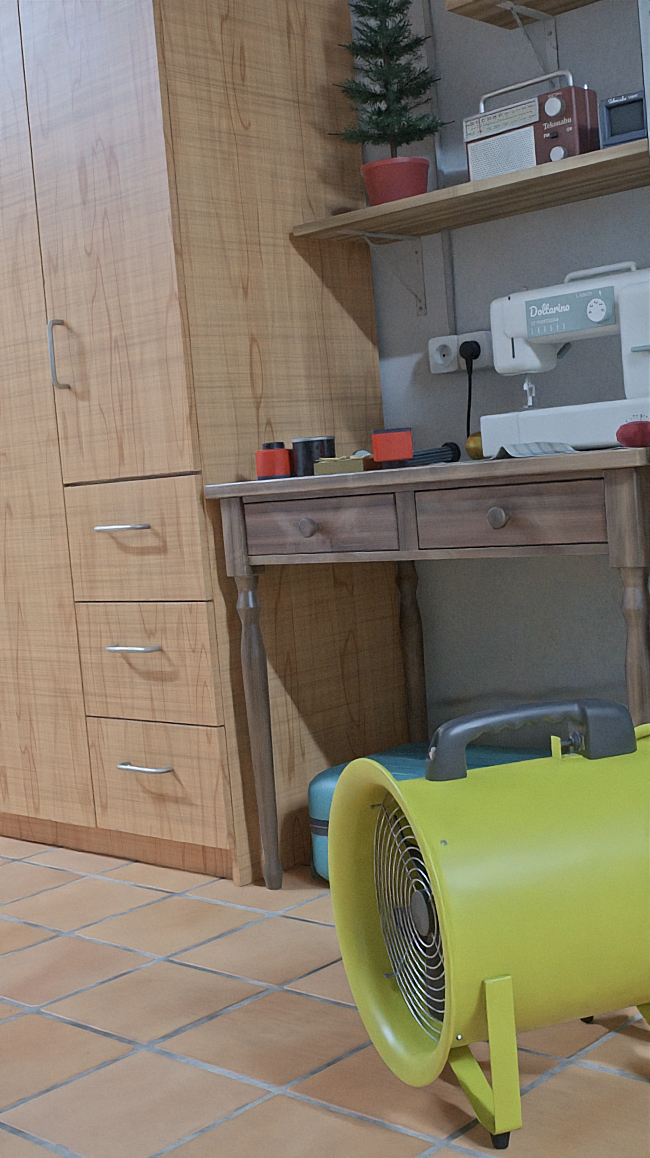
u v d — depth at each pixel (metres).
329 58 2.897
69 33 2.718
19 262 2.904
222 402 2.669
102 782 2.912
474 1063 1.648
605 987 1.605
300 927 2.416
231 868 2.747
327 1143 1.615
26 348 2.920
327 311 2.885
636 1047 1.805
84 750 2.941
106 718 2.884
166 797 2.779
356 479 2.353
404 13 2.759
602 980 1.595
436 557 2.292
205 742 2.682
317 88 2.869
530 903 1.547
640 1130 1.580
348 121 2.938
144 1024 2.029
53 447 2.896
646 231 2.569
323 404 2.873
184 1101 1.760
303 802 2.820
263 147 2.755
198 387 2.625
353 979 1.788
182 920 2.510
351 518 2.403
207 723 2.672
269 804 2.636
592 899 1.570
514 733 2.899
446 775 1.656
